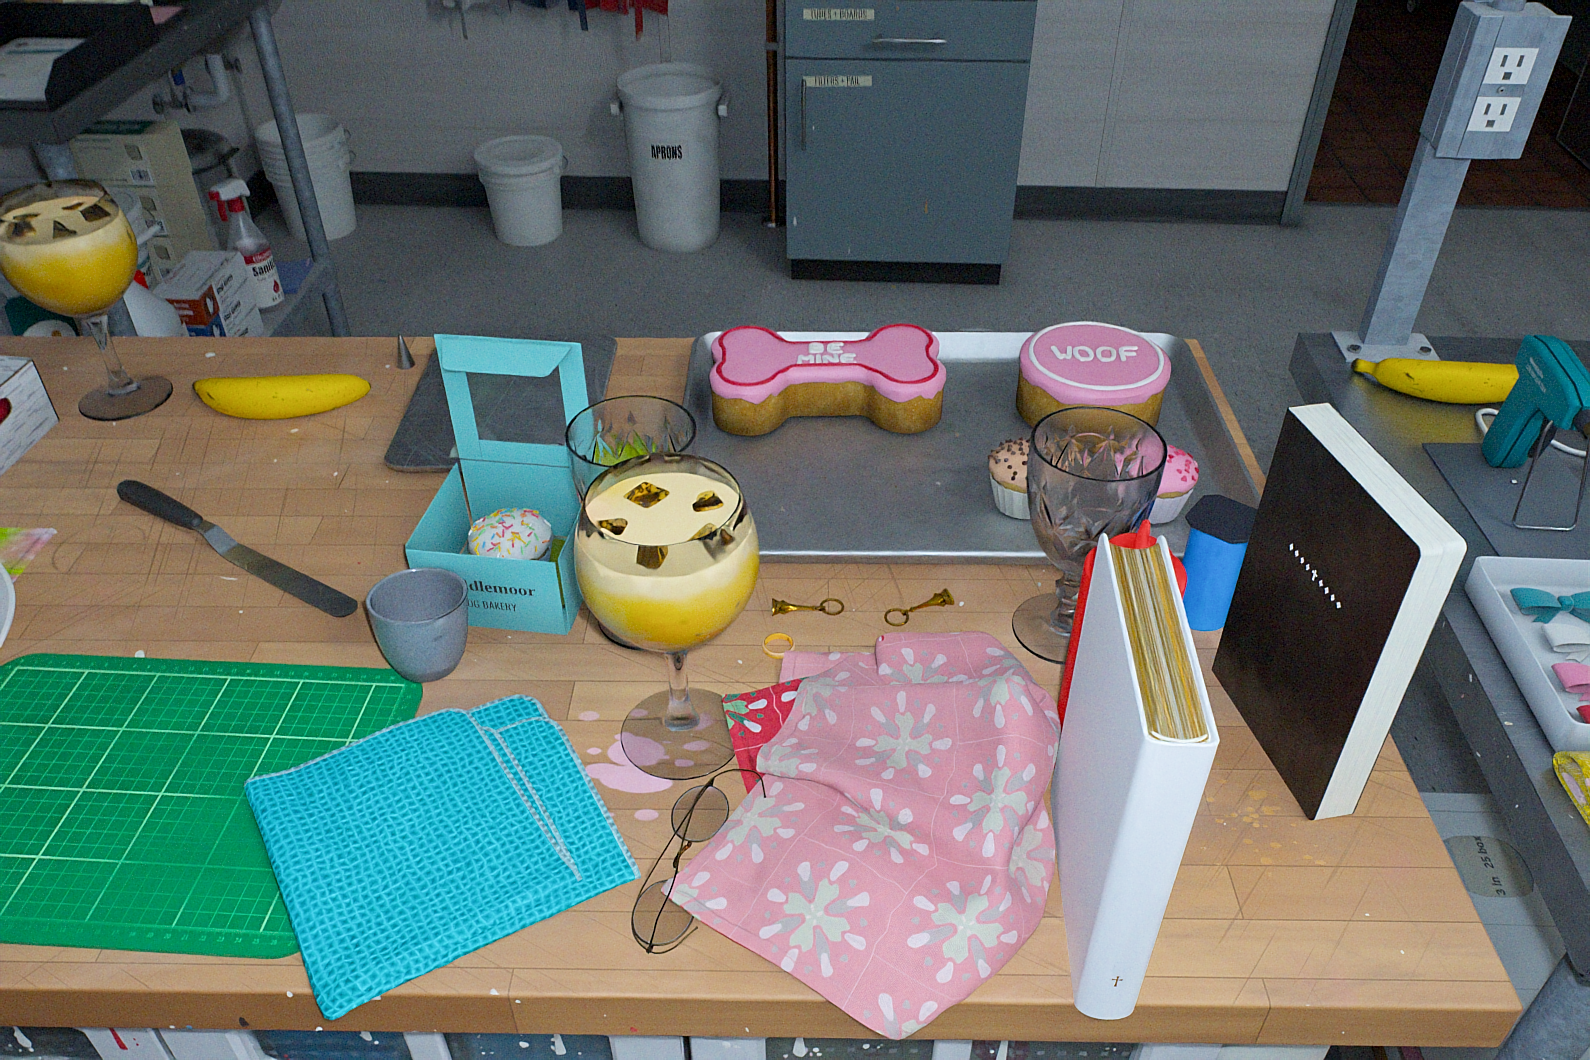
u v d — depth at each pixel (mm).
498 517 888
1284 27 3206
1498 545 966
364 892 688
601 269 3346
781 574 918
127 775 766
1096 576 632
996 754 685
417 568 838
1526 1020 878
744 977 658
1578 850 742
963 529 956
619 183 3599
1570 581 919
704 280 3290
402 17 3352
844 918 658
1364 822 735
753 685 828
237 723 800
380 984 646
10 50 2000
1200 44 3247
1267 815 739
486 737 779
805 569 922
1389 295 1177
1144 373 1029
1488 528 983
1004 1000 646
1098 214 3553
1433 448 1071
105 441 1064
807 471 1018
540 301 3205
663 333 3067
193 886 701
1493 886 1356
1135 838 549
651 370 1150
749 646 857
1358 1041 662
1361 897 694
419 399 1080
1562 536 974
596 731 796
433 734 783
